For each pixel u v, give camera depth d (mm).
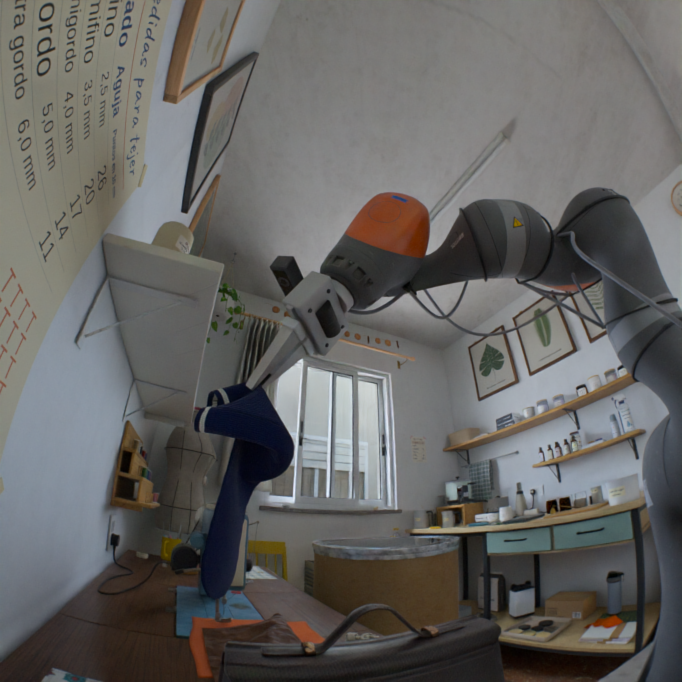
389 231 433
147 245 435
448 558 857
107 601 392
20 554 219
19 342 238
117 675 179
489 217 420
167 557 927
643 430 1133
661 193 1187
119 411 753
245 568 489
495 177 1457
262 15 690
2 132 123
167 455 1355
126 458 864
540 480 1719
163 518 1145
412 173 1500
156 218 675
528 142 1242
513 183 1469
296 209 1731
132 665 213
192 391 921
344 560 863
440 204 1624
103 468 638
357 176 1537
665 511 232
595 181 1333
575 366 1717
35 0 71
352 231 449
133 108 322
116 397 703
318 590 886
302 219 1793
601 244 373
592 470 1400
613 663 569
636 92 809
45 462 322
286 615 545
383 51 973
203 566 239
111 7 151
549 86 962
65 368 374
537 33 765
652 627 504
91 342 468
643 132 972
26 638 167
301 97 1171
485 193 1554
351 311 498
